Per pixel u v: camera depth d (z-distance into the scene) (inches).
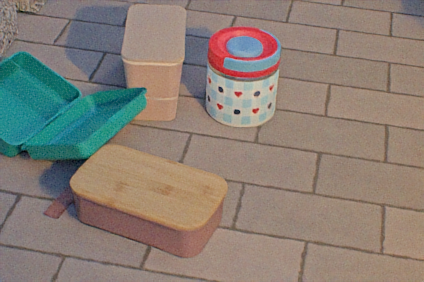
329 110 55.49
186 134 52.50
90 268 42.59
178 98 55.81
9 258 42.89
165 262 43.19
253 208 47.00
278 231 45.54
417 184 49.48
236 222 45.98
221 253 43.93
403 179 49.81
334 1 68.73
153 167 45.48
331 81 58.49
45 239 44.16
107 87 56.49
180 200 43.33
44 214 45.69
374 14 67.17
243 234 45.21
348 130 53.70
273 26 64.70
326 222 46.33
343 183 49.23
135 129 52.68
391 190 48.91
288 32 64.03
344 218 46.68
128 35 52.27
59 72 57.76
